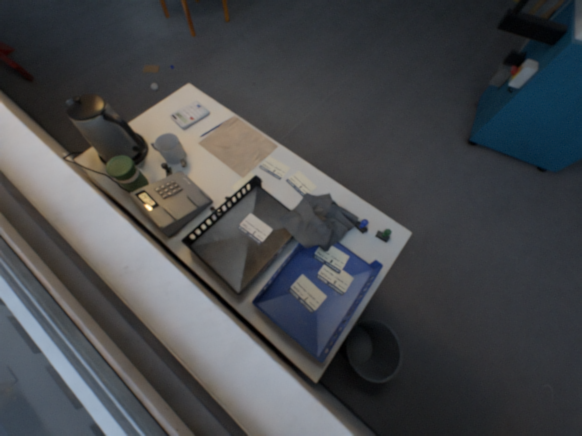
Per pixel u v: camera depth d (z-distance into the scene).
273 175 0.923
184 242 0.754
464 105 2.223
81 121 0.725
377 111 2.148
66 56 2.282
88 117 0.722
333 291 0.754
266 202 0.871
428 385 1.318
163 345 0.376
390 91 2.261
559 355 1.404
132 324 0.356
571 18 1.400
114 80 2.177
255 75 2.278
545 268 1.616
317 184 0.916
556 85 1.464
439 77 2.370
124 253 0.436
